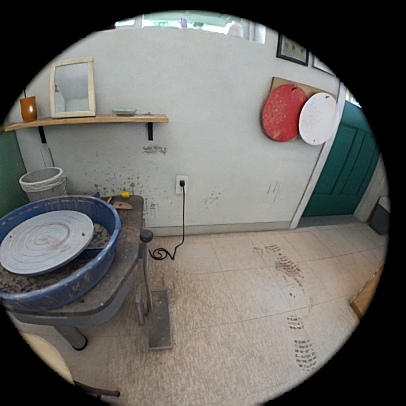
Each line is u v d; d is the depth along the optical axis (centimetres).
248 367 65.4
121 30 62.5
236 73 79.7
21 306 38.2
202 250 120.8
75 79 62.6
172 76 77.3
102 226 72.5
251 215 132.8
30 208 64.4
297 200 131.4
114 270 57.6
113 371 61.4
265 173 114.1
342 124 115.5
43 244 49.8
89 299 48.3
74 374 57.3
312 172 118.5
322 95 84.7
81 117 68.4
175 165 102.4
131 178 102.7
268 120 91.2
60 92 63.4
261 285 100.0
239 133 97.2
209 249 122.0
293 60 76.3
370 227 156.4
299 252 123.9
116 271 57.3
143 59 71.5
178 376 62.2
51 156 88.2
